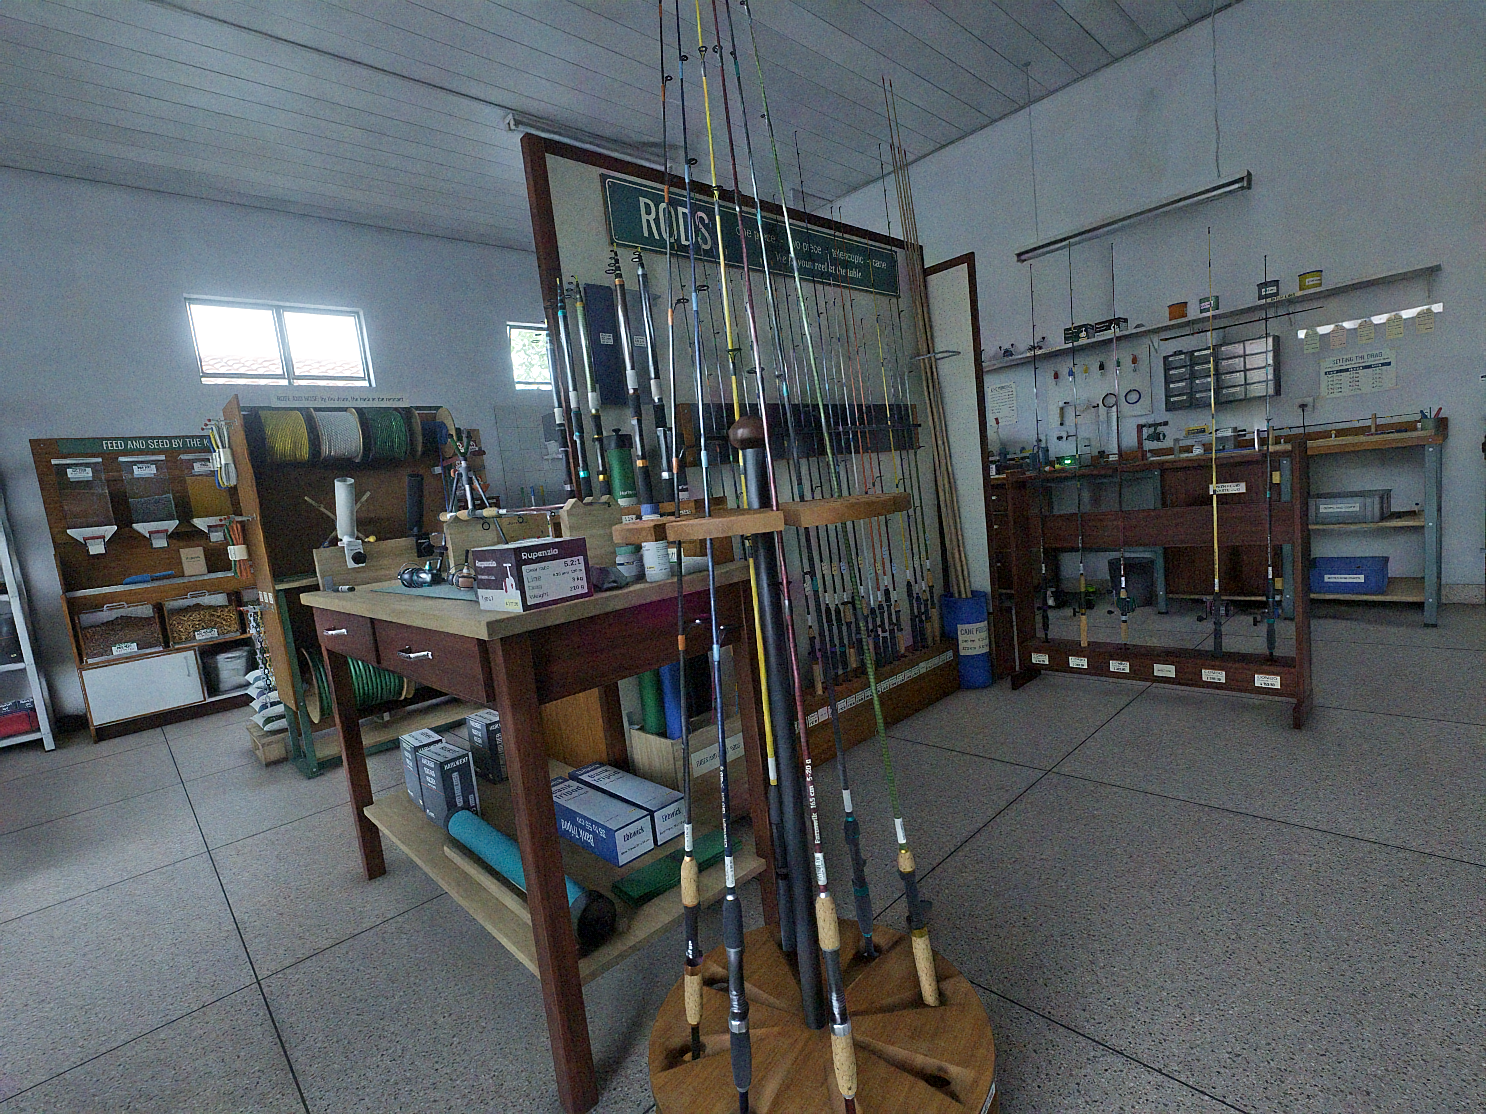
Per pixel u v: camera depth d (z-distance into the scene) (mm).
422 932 1733
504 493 6187
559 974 1123
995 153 4938
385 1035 1393
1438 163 3414
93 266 4347
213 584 4496
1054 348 4633
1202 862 1652
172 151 4124
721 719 854
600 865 1530
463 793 1798
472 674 1113
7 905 2124
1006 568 4726
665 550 1266
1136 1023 1214
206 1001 1562
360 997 1516
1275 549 3630
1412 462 3650
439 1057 1319
